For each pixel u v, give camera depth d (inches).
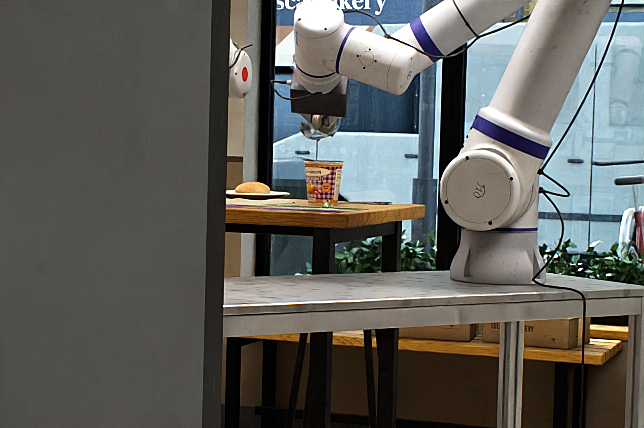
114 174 32.02
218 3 39.19
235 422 207.51
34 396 29.87
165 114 33.72
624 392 205.83
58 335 30.49
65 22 30.21
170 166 34.00
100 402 31.95
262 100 228.05
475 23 122.76
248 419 224.43
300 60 122.12
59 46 30.07
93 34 31.10
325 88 124.35
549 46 114.54
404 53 118.75
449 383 214.03
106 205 31.80
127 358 32.80
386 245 149.44
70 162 30.58
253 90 225.87
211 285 39.53
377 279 123.76
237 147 223.52
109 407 32.26
